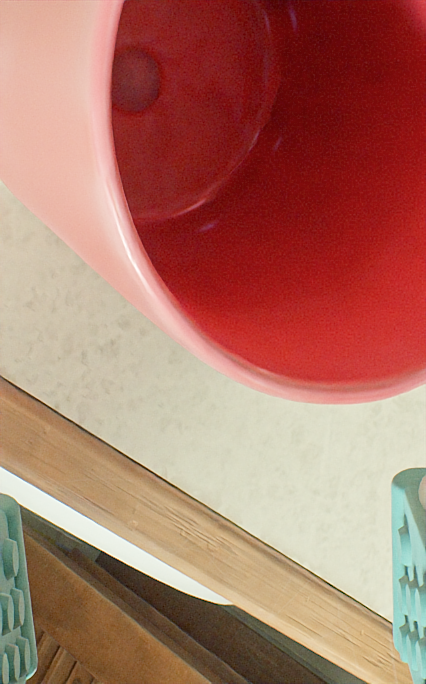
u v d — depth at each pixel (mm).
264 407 372
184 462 364
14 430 337
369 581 403
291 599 390
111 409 350
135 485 357
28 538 1236
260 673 1181
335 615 399
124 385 350
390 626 412
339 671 1251
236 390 367
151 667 1040
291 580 389
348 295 295
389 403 393
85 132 229
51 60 241
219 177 342
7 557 107
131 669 1057
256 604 385
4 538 108
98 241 244
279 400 374
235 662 1208
